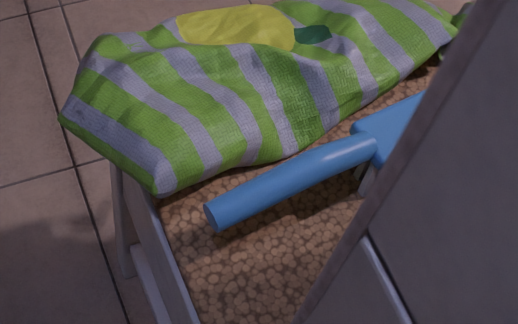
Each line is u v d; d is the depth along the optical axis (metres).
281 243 0.512
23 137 1.038
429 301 0.144
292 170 0.463
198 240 0.503
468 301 0.130
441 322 0.142
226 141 0.495
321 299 0.205
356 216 0.166
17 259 0.935
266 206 0.459
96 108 0.515
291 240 0.514
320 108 0.545
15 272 0.925
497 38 0.102
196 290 0.483
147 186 0.461
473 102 0.112
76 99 0.533
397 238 0.150
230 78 0.539
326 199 0.537
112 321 0.911
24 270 0.929
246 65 0.544
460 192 0.123
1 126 1.043
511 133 0.105
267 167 0.544
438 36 0.576
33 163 1.018
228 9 0.624
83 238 0.968
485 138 0.112
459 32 0.110
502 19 0.100
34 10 1.174
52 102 1.080
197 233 0.506
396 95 0.602
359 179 0.547
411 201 0.141
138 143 0.476
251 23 0.606
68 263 0.944
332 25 0.587
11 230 0.956
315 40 0.584
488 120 0.110
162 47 0.573
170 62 0.533
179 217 0.511
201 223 0.511
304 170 0.464
